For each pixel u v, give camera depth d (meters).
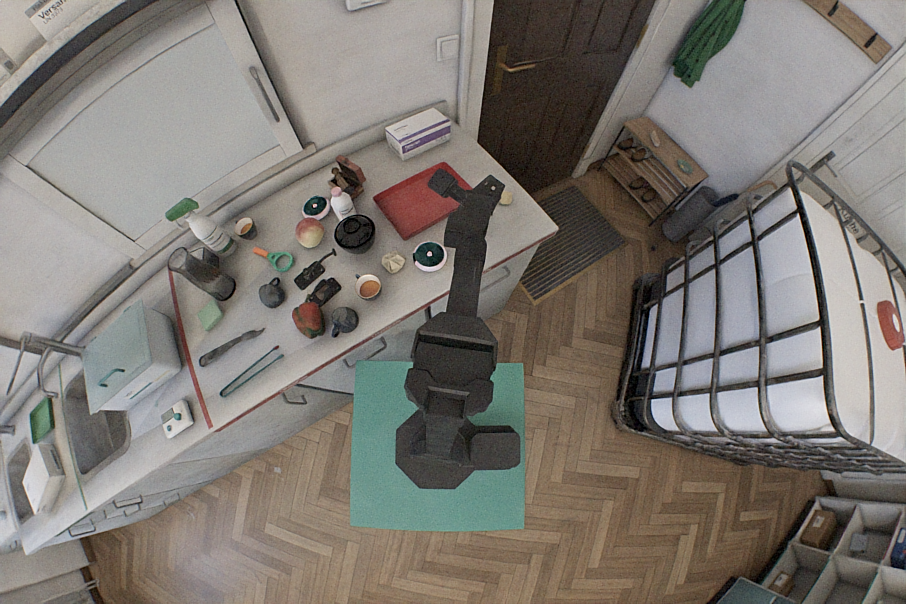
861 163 0.734
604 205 1.957
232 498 1.342
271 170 0.784
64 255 0.484
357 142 0.876
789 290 0.634
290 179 0.848
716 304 0.946
